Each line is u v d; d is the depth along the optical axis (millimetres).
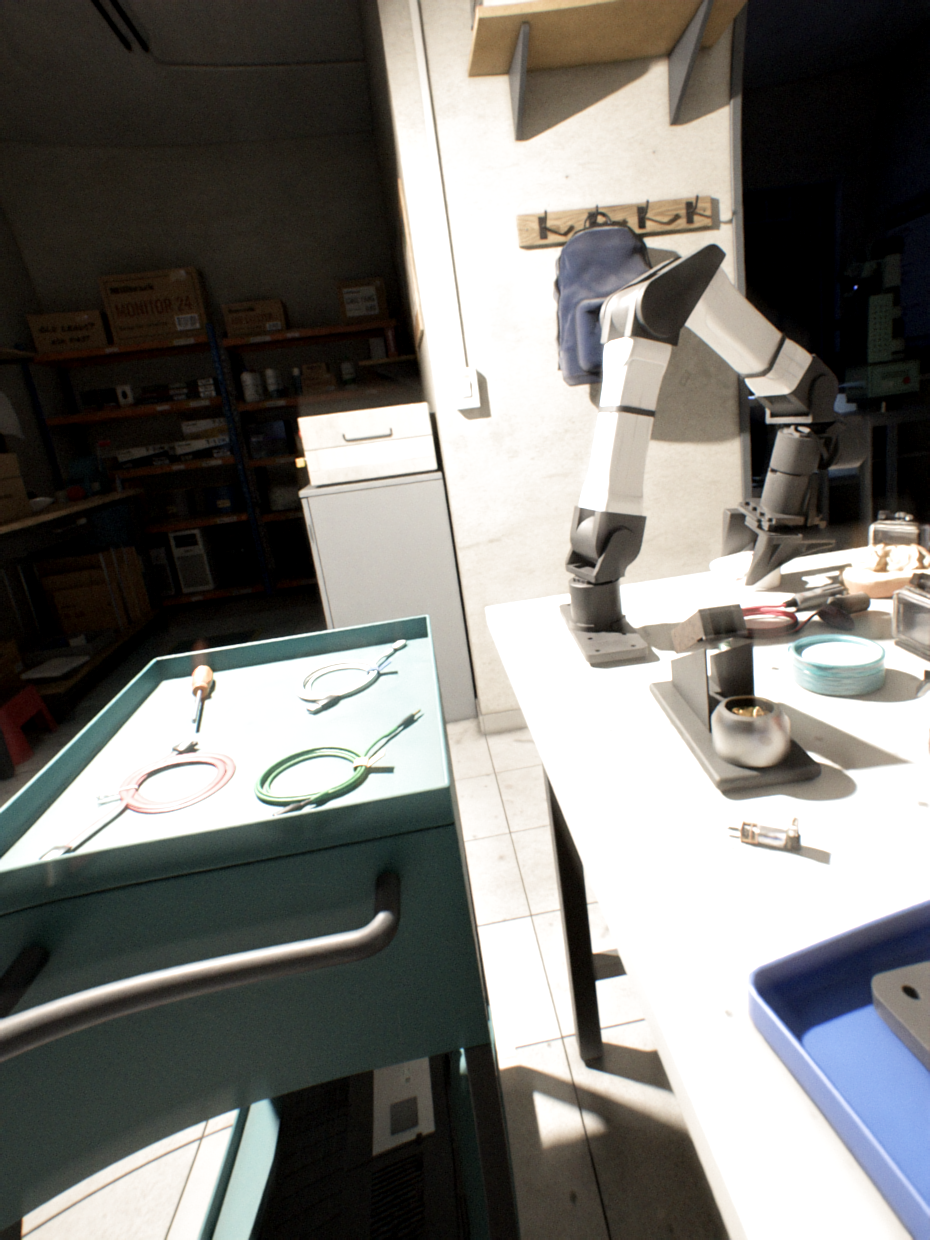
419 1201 854
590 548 783
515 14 1594
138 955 521
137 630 3654
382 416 2147
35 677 2946
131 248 4454
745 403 2132
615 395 762
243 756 679
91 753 723
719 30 1824
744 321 789
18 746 2556
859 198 4954
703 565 2257
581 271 1862
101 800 629
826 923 366
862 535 3304
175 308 4182
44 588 3825
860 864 405
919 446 3893
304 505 2179
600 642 766
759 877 405
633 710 631
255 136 4344
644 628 838
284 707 785
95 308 4511
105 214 4394
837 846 422
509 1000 1272
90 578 3708
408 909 541
